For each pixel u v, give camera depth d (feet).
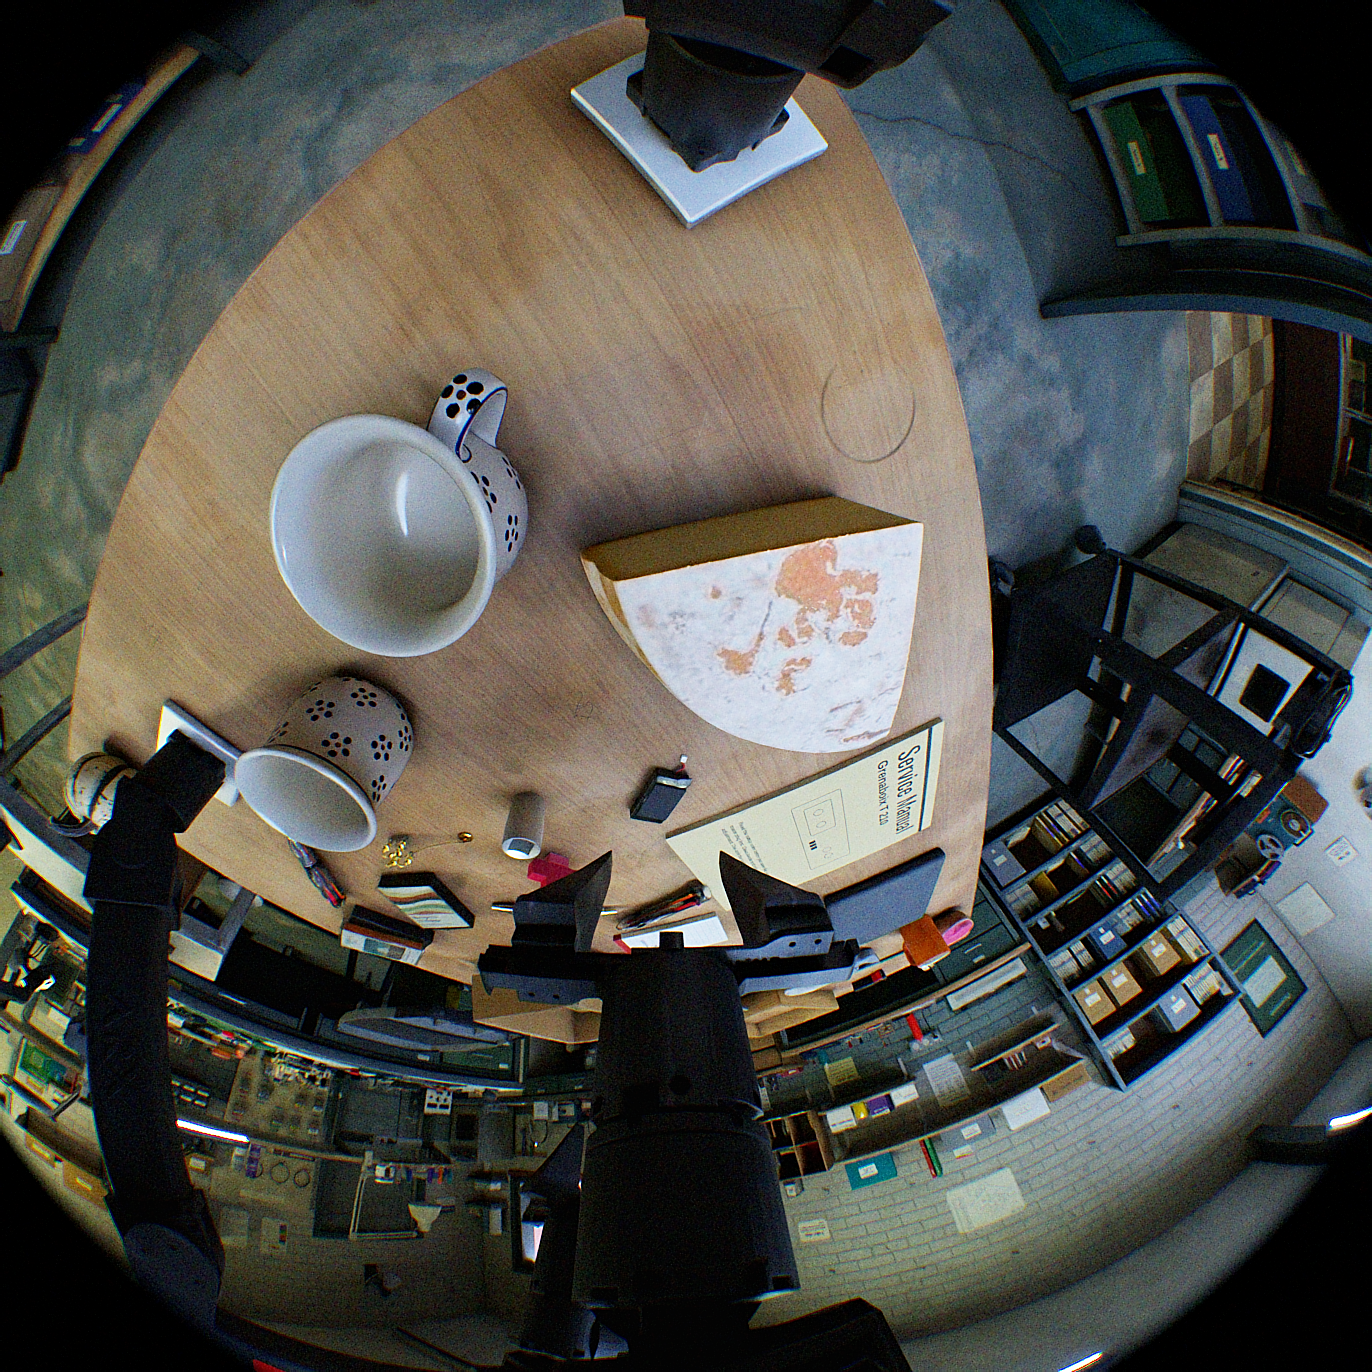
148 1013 0.306
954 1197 3.616
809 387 0.593
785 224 0.436
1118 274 2.035
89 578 2.052
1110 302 1.711
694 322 0.516
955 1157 4.209
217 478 0.471
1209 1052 2.606
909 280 0.493
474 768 0.941
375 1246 3.568
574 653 0.812
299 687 0.732
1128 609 4.399
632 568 0.529
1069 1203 2.386
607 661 0.835
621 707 0.907
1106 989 4.486
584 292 0.468
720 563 0.492
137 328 1.211
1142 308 1.499
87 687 0.565
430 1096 4.494
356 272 0.373
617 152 0.348
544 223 0.398
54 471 1.365
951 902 2.349
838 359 0.569
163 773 0.597
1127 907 5.144
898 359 0.574
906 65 1.094
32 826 0.938
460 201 0.352
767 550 0.491
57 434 1.219
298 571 0.379
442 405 0.358
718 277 0.479
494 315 0.463
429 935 1.384
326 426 0.298
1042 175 1.559
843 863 1.515
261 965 4.045
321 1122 5.160
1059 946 5.887
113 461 1.673
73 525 1.726
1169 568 3.577
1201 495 3.281
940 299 2.344
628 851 1.233
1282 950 2.542
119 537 0.442
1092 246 1.907
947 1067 5.564
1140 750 2.851
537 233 0.405
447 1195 5.997
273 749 0.497
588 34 0.209
